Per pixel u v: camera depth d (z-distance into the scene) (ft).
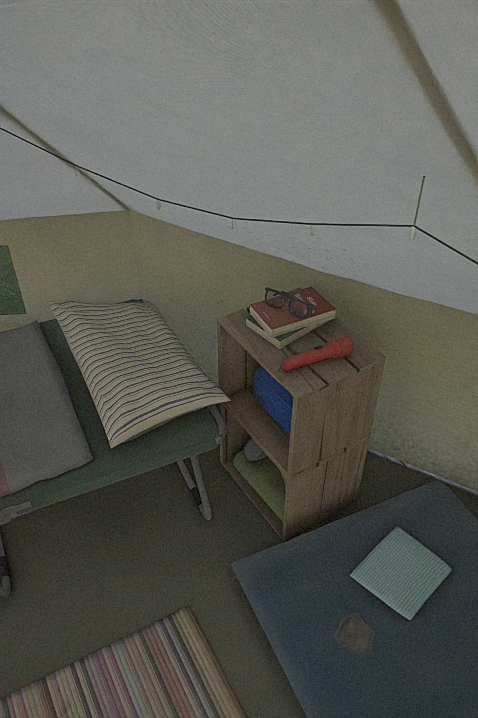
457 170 2.235
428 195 2.543
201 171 3.222
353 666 4.359
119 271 6.589
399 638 4.506
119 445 4.893
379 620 4.602
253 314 5.011
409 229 3.074
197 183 3.543
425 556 4.921
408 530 5.220
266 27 1.671
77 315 5.491
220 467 6.233
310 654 4.442
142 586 5.279
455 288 4.173
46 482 4.621
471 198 2.449
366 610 4.690
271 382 5.264
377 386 4.947
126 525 5.727
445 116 1.890
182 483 6.084
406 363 5.599
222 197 3.663
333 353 4.668
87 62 2.243
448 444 5.863
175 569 5.397
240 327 5.035
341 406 4.820
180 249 6.120
